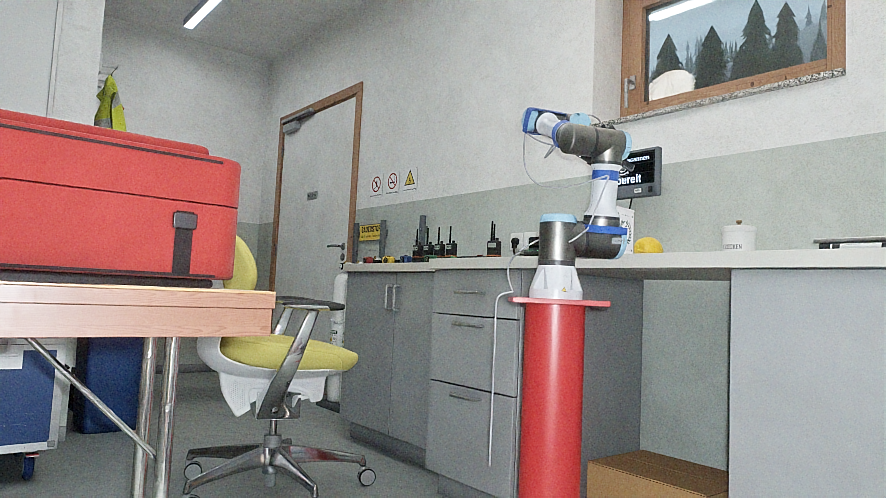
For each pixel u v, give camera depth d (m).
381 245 3.950
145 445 1.122
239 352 2.104
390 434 2.811
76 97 2.928
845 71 1.992
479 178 3.331
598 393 2.272
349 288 3.201
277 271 5.238
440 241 3.222
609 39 2.871
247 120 5.602
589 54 2.815
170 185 0.900
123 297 0.825
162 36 5.172
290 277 5.033
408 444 2.815
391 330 2.874
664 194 2.459
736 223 2.225
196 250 0.921
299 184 5.048
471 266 2.177
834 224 1.979
